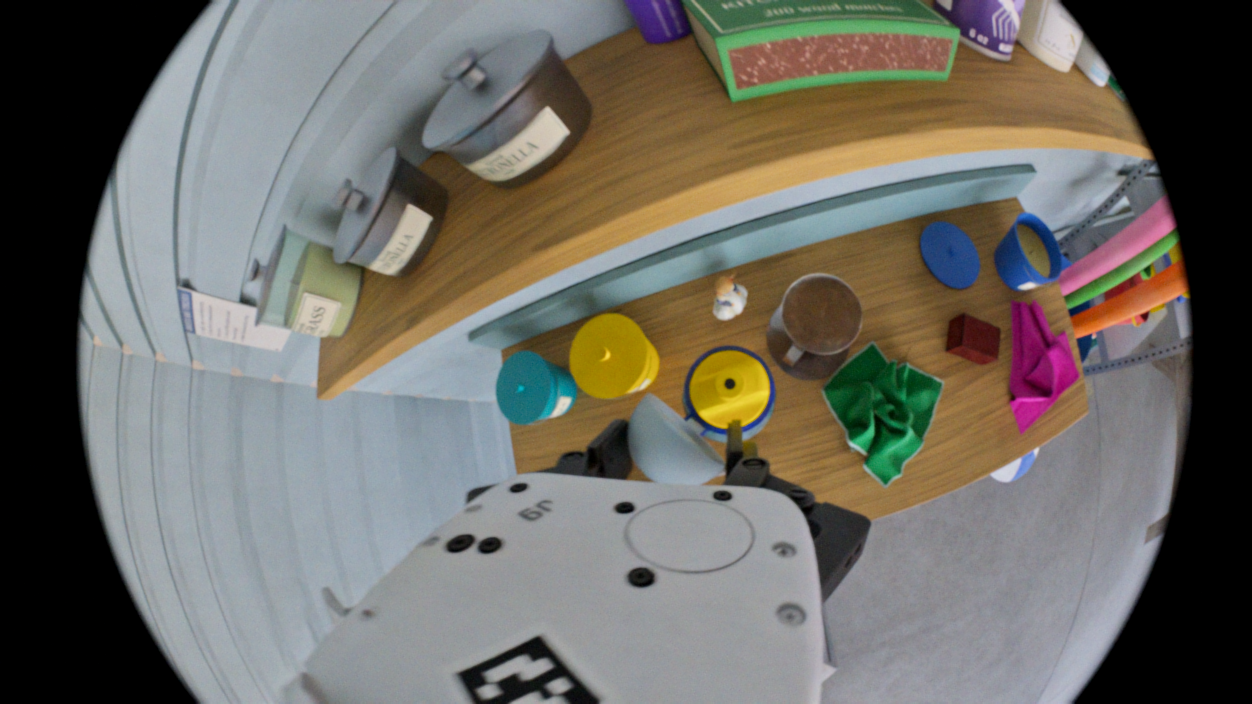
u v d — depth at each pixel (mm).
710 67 117
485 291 151
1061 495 552
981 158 255
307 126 132
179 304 154
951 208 357
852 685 830
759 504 77
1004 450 284
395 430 873
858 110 88
